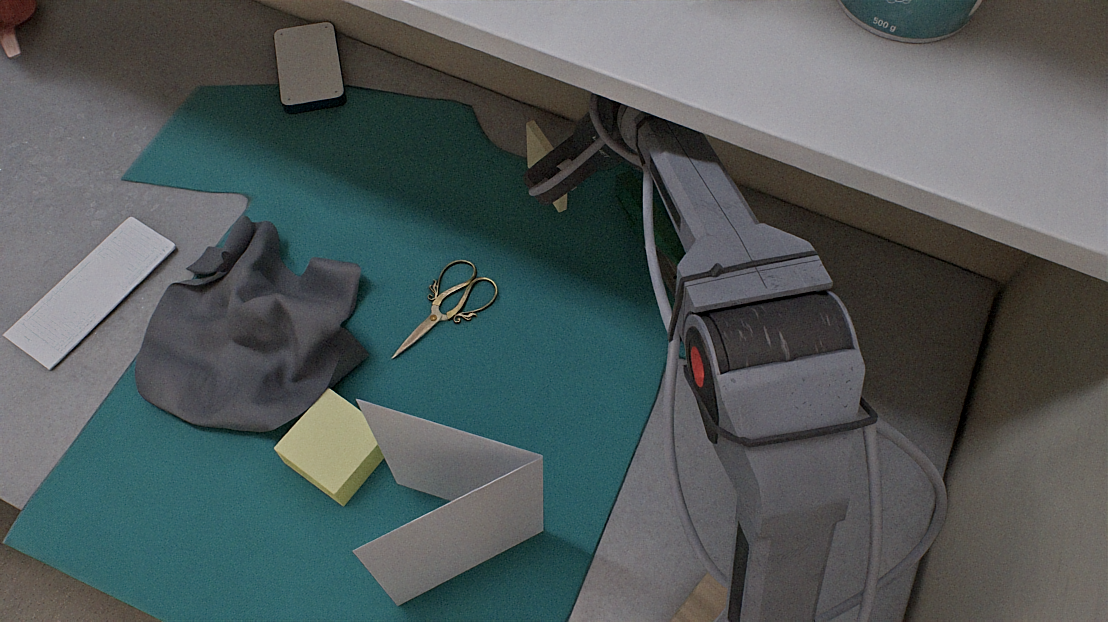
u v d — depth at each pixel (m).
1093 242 0.480
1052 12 0.566
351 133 1.054
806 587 0.530
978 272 0.973
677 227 0.560
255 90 1.086
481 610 0.790
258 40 1.129
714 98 0.528
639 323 0.933
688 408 0.889
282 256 0.969
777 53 0.546
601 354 0.915
